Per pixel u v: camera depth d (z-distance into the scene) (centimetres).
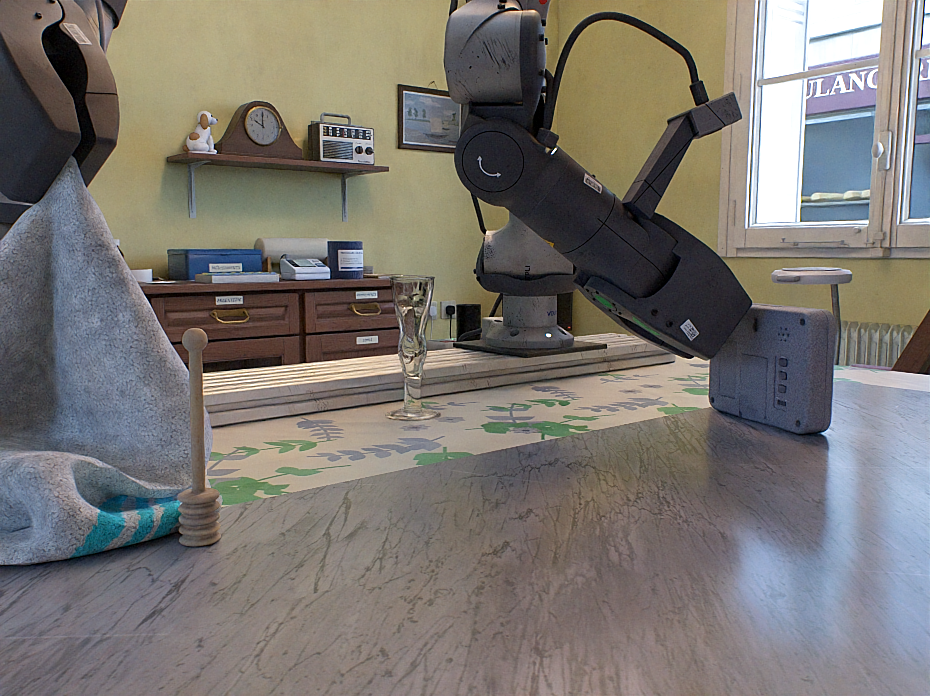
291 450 63.8
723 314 69.3
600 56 371.3
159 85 283.3
